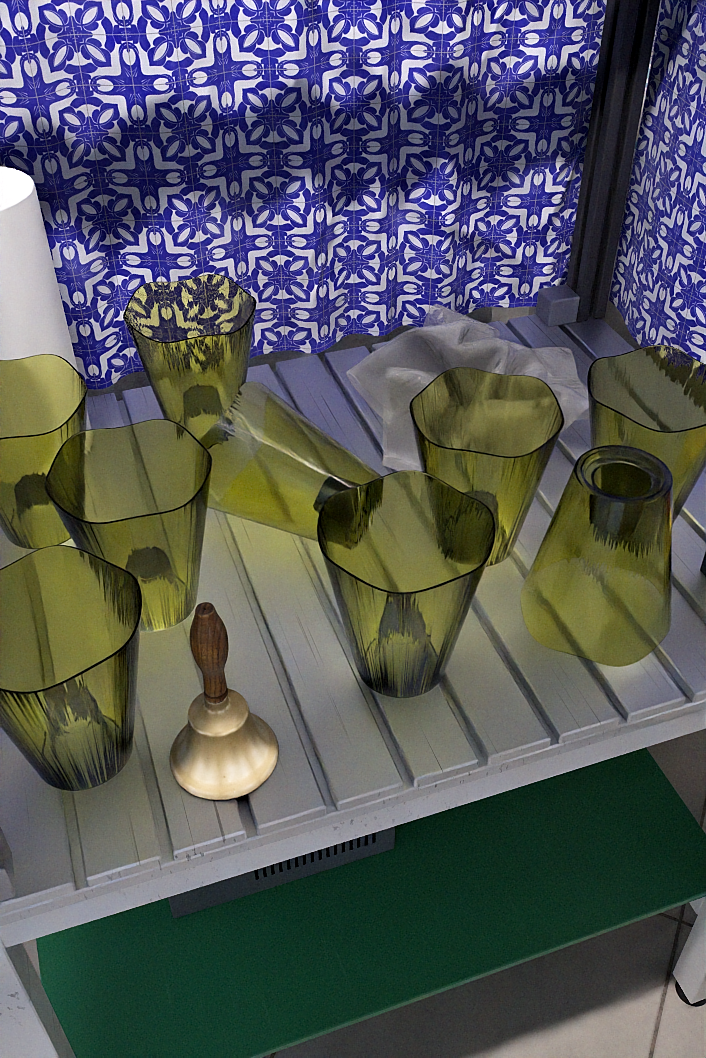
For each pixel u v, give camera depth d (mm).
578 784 1344
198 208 1047
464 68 1054
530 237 1221
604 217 1177
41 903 685
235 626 863
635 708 794
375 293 1193
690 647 842
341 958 1166
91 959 1166
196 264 1081
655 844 1276
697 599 885
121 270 1086
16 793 737
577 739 787
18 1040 808
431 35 1021
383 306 1206
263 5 952
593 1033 1327
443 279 1197
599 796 1330
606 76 1082
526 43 1069
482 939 1182
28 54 907
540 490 1001
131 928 1195
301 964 1161
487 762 766
